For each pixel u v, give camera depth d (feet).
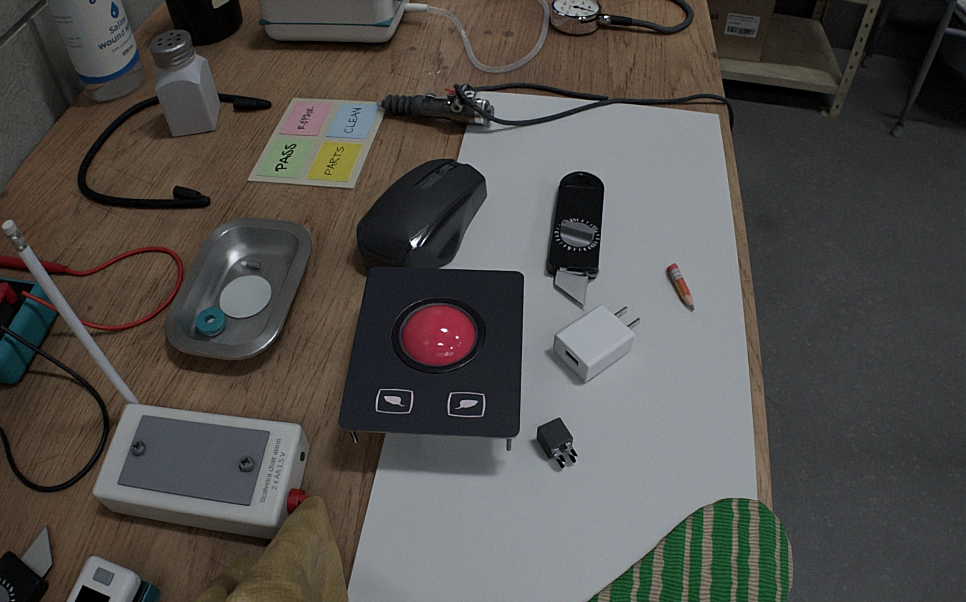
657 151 2.030
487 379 1.377
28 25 2.103
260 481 1.290
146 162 2.052
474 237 1.811
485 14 2.571
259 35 2.516
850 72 6.554
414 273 1.551
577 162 1.997
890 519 4.227
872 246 5.816
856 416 4.745
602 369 1.538
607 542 1.300
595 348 1.507
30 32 2.120
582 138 2.067
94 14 2.022
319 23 2.343
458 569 1.270
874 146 6.723
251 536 1.316
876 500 4.322
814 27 7.510
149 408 1.389
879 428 4.673
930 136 6.871
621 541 1.301
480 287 1.525
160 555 1.282
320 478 1.401
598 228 1.769
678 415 1.476
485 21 2.537
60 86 2.351
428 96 2.075
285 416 1.493
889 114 7.098
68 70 2.365
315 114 2.165
